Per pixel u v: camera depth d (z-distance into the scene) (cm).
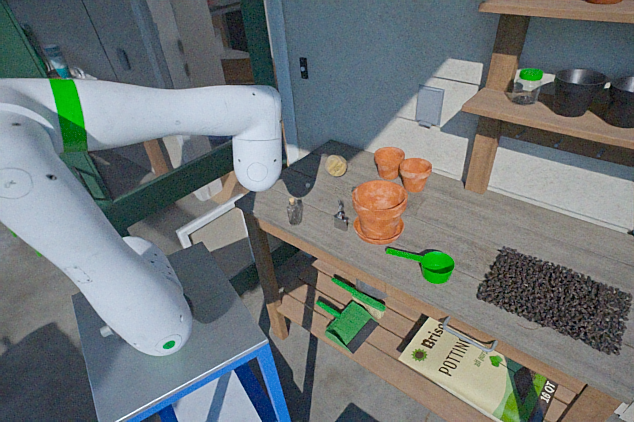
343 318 177.1
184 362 92.8
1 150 46.4
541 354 91.7
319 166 160.2
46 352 205.2
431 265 114.9
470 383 139.7
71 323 218.5
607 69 102.0
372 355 162.5
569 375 93.2
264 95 82.3
